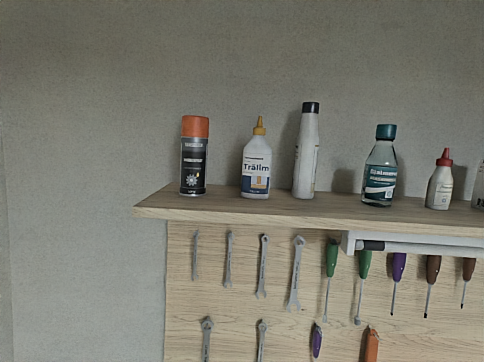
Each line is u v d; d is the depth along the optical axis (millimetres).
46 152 631
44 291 684
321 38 598
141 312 696
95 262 673
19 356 710
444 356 688
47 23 589
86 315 695
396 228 415
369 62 606
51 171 638
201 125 484
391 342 681
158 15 588
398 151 638
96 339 706
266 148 497
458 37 601
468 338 680
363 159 640
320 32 596
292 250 642
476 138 635
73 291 685
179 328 670
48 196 647
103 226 659
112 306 692
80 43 595
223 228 632
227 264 619
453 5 591
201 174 501
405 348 684
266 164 499
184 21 590
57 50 597
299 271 650
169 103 616
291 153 636
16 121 619
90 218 656
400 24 595
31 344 705
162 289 686
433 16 594
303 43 599
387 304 666
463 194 655
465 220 455
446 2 590
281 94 615
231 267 647
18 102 613
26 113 617
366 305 666
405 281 657
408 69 610
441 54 606
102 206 652
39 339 703
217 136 629
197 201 464
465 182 651
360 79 612
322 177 646
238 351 682
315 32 596
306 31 595
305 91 615
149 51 599
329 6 588
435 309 668
